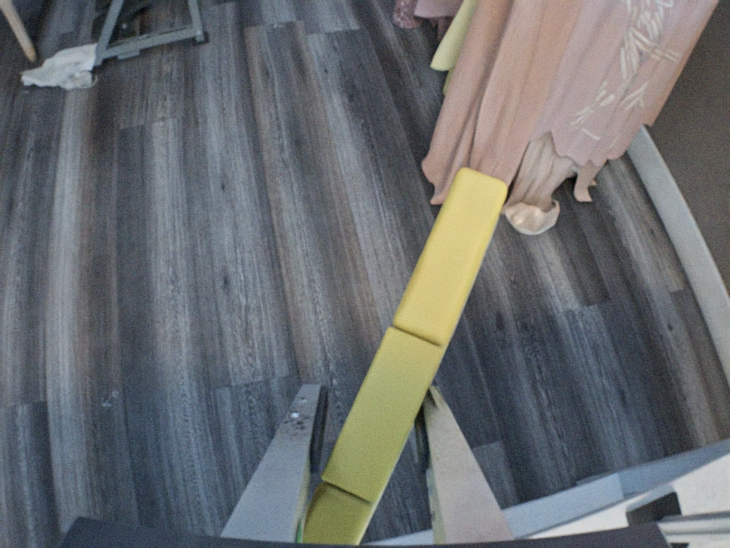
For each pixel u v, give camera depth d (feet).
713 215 4.432
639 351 4.526
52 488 3.638
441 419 0.453
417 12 5.345
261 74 5.649
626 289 4.797
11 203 4.743
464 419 4.176
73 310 4.319
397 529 3.766
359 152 5.248
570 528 1.399
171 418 4.005
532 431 4.160
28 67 5.611
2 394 3.919
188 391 4.113
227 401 4.106
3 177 4.875
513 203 5.056
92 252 4.576
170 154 5.101
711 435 4.192
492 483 3.959
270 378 4.216
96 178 4.928
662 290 4.824
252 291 4.530
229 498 3.776
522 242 4.932
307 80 5.644
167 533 0.219
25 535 3.434
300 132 5.313
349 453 0.436
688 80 4.342
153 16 6.059
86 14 6.080
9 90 5.431
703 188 4.504
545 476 4.000
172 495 3.741
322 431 0.463
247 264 4.637
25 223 4.655
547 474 4.007
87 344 4.200
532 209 4.816
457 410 4.206
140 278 4.503
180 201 4.870
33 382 4.002
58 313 4.294
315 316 4.474
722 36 3.730
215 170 5.046
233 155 5.137
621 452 4.107
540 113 4.004
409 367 0.454
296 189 5.008
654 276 4.886
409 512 3.829
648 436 4.176
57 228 4.657
